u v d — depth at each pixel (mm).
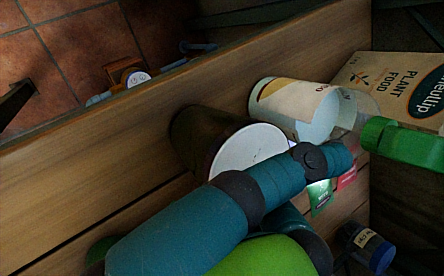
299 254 68
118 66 795
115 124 262
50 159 242
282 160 93
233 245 66
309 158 96
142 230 65
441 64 313
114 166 276
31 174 238
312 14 350
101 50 929
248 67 323
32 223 252
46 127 262
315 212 514
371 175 676
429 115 284
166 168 309
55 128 244
